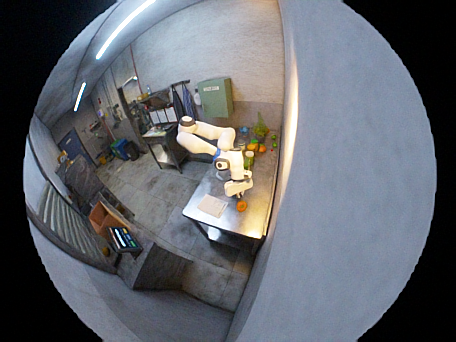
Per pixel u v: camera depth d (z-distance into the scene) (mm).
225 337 342
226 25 765
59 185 583
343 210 63
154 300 525
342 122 74
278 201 541
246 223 854
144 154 3318
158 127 2071
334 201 80
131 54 1108
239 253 1431
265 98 1391
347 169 67
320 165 126
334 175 87
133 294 427
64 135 1534
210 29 834
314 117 157
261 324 104
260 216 877
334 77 72
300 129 270
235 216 900
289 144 481
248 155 1163
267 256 386
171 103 1836
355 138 56
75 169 795
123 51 1031
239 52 1035
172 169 2659
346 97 60
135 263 615
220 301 1013
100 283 259
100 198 1072
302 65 204
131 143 2876
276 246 291
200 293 1090
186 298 889
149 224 1786
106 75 1474
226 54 1089
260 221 851
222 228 847
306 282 74
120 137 3237
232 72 1260
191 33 893
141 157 3232
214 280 1210
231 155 747
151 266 718
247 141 1536
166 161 2469
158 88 1668
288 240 195
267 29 707
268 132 1578
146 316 282
